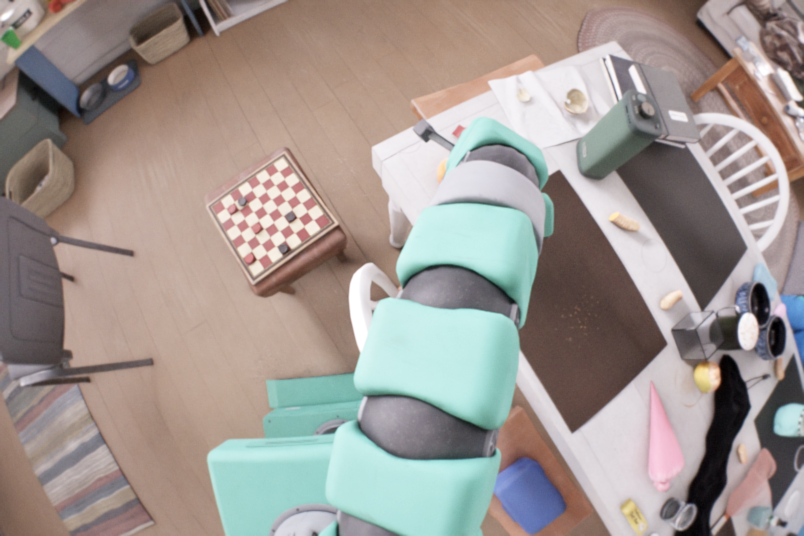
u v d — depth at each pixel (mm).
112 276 1300
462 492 140
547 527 779
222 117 1498
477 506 143
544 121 711
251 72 1564
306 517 443
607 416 577
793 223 1590
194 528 1076
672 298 612
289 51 1603
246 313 1309
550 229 496
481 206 225
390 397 178
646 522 505
